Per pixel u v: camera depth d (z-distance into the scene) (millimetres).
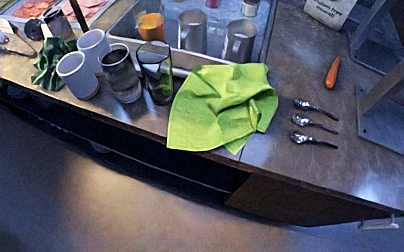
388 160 438
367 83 552
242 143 458
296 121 482
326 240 1149
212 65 553
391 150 450
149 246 1157
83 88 465
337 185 415
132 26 739
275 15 675
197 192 1183
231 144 457
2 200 1217
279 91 522
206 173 856
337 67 547
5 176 1300
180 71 503
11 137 1450
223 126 458
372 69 574
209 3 780
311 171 431
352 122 487
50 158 1383
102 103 503
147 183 1329
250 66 524
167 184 1201
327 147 456
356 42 582
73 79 428
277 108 500
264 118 481
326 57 590
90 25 649
